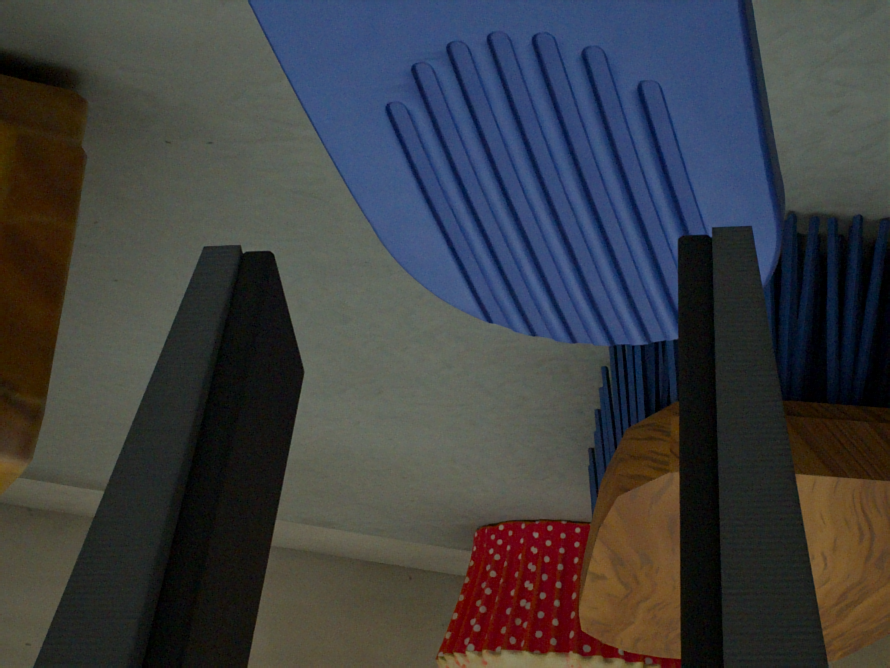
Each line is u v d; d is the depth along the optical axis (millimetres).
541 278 161
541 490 449
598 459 385
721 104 140
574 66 140
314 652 564
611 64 139
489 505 472
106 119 249
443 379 360
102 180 271
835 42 209
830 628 348
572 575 476
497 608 477
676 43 136
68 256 226
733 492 91
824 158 240
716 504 92
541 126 146
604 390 339
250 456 104
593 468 400
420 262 163
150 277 314
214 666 95
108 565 92
